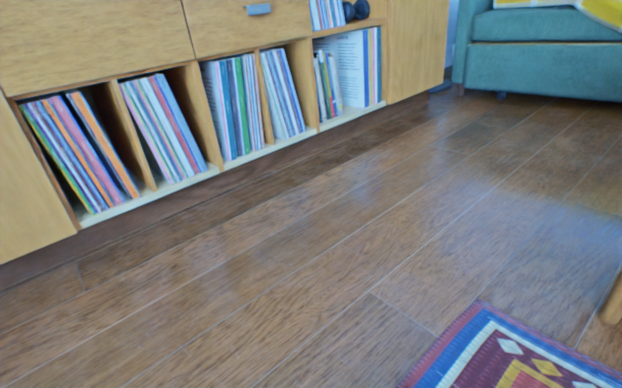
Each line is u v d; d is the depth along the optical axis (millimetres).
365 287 742
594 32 1326
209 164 1145
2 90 723
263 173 1309
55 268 935
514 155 1202
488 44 1649
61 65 758
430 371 559
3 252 797
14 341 724
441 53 1699
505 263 755
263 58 1109
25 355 689
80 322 750
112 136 1187
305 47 1203
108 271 896
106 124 1184
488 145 1299
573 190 971
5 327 763
